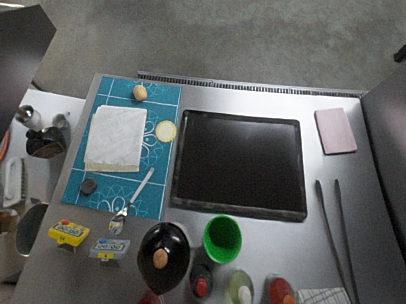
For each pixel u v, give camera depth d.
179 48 1.888
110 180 0.685
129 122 0.780
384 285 0.552
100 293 0.543
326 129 0.760
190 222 0.625
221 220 0.581
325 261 0.572
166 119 0.801
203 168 0.707
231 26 2.008
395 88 0.668
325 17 2.052
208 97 0.849
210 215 0.634
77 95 1.653
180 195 0.663
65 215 0.631
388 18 2.035
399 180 0.611
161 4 2.151
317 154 0.725
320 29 1.978
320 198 0.642
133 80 0.887
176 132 0.777
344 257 0.577
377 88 0.750
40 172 0.953
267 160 0.717
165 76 1.750
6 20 0.158
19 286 0.554
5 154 0.991
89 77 1.738
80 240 0.566
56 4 2.156
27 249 0.739
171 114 0.811
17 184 0.893
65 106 1.130
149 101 0.838
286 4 2.142
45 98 1.151
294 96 0.844
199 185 0.679
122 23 2.030
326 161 0.711
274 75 1.744
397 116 0.646
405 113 0.619
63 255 0.582
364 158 0.712
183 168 0.707
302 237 0.600
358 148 0.730
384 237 0.599
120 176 0.693
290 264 0.570
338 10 2.096
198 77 1.744
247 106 0.827
